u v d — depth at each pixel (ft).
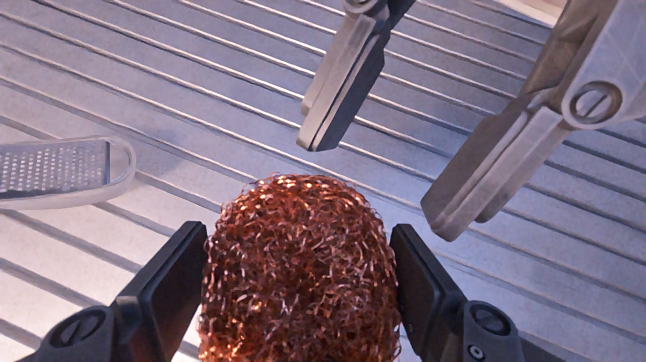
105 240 0.832
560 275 0.899
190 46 1.120
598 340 0.836
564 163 1.055
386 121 1.062
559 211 0.981
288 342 0.269
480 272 0.921
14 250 0.804
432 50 1.213
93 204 0.872
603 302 0.878
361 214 0.322
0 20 1.095
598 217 0.984
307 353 0.257
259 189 0.338
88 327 0.180
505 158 0.189
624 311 0.873
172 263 0.240
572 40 0.220
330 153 0.994
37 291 0.771
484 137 0.230
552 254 0.922
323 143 0.252
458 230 0.208
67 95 0.998
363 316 0.271
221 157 0.957
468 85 1.157
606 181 1.041
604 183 1.051
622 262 0.931
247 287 0.278
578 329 0.843
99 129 0.960
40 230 0.833
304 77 1.108
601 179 1.042
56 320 0.750
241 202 0.339
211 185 0.918
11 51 1.092
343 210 0.326
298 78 1.103
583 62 0.172
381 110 1.078
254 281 0.283
